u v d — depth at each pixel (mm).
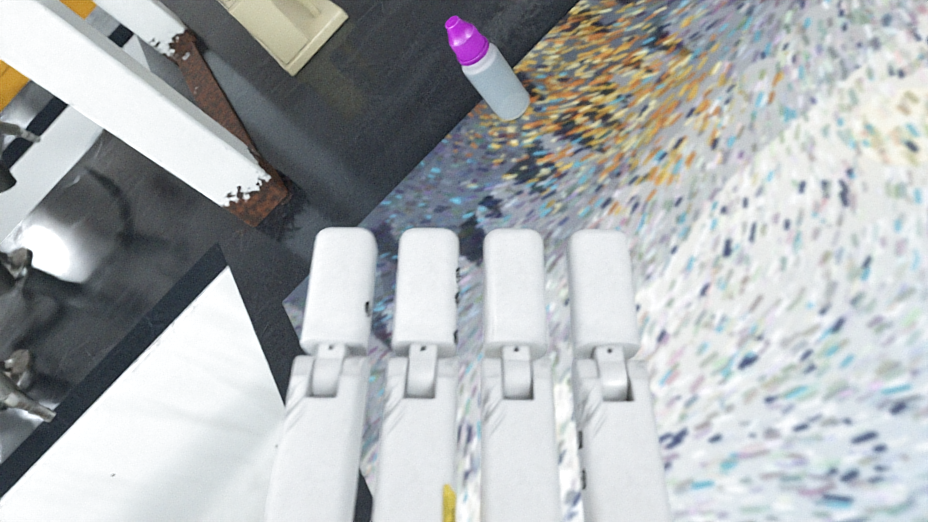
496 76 337
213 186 431
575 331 138
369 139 436
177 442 571
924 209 229
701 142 292
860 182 246
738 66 300
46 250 649
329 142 460
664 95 316
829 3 290
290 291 405
